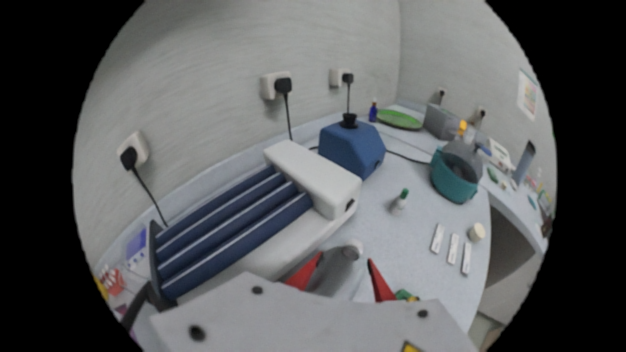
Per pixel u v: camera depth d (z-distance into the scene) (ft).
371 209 0.915
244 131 1.162
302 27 0.935
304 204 0.674
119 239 0.366
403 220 0.824
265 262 0.552
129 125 0.390
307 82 1.342
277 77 0.974
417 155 1.373
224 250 0.478
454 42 1.156
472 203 0.811
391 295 0.255
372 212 0.897
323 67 1.362
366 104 2.290
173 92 0.584
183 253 0.433
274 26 0.790
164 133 0.660
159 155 0.684
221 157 1.111
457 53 1.278
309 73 1.297
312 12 0.868
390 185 1.066
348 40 1.341
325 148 1.182
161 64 0.396
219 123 0.969
